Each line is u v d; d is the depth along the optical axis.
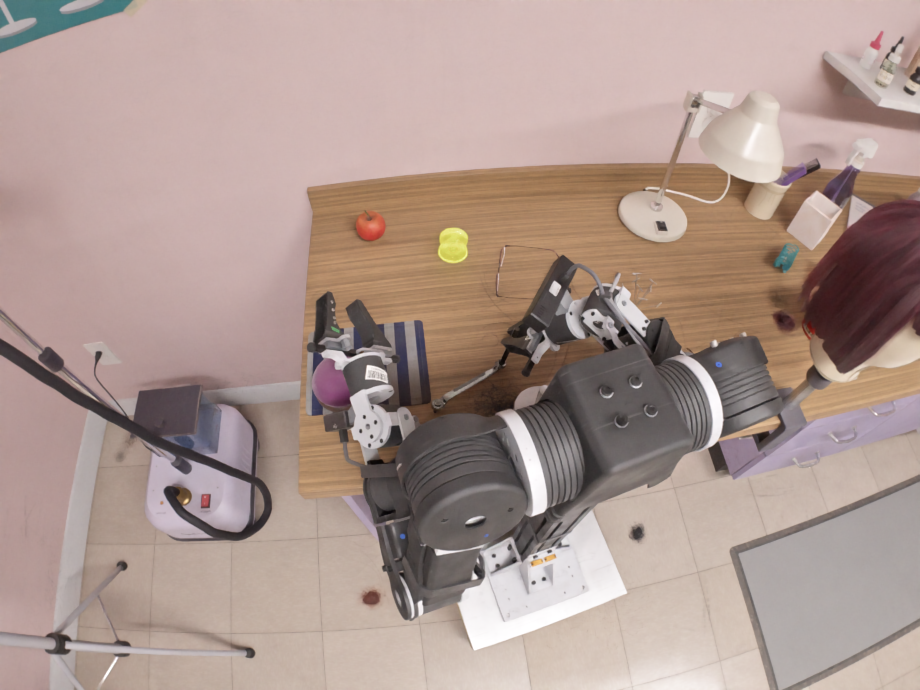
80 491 1.485
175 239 1.085
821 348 0.648
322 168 0.999
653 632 1.346
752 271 0.983
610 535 1.524
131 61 0.706
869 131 1.021
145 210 0.993
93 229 1.001
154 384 1.606
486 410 0.807
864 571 1.384
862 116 0.980
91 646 0.913
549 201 1.087
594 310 0.629
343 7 0.716
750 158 0.609
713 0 0.748
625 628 1.358
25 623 1.077
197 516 1.262
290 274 1.258
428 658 1.320
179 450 1.087
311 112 0.881
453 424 0.434
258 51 0.754
